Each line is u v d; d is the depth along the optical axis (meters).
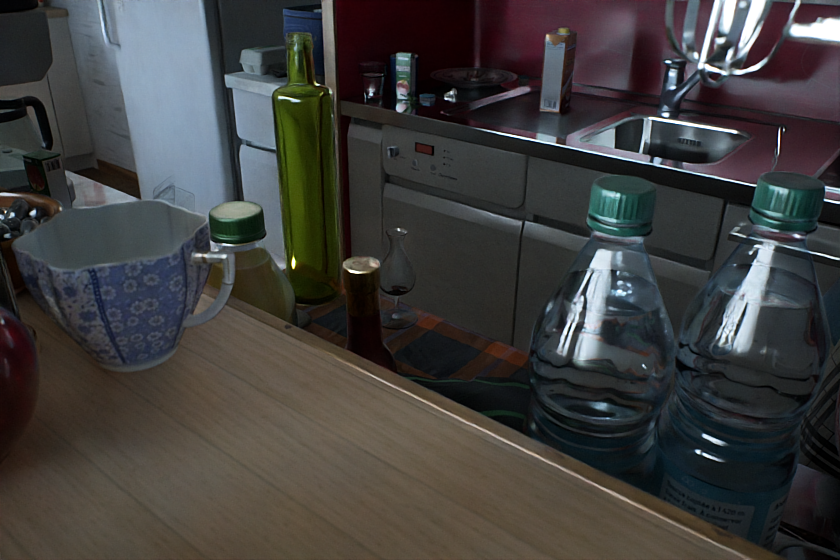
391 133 1.868
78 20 3.791
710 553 0.276
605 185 0.357
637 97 1.980
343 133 1.966
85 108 4.074
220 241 0.524
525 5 2.149
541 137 1.598
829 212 1.257
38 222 0.482
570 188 1.589
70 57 3.929
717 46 0.280
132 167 3.970
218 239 0.524
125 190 3.906
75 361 0.392
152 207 0.412
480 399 0.658
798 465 0.632
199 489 0.305
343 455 0.325
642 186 0.356
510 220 1.735
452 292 1.928
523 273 1.754
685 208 1.438
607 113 1.848
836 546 0.547
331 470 0.316
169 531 0.284
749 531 0.422
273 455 0.325
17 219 0.469
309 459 0.323
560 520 0.291
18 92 3.772
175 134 2.450
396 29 2.013
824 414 0.990
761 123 1.752
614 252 1.583
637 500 0.302
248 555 0.273
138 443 0.331
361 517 0.291
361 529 0.286
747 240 1.343
